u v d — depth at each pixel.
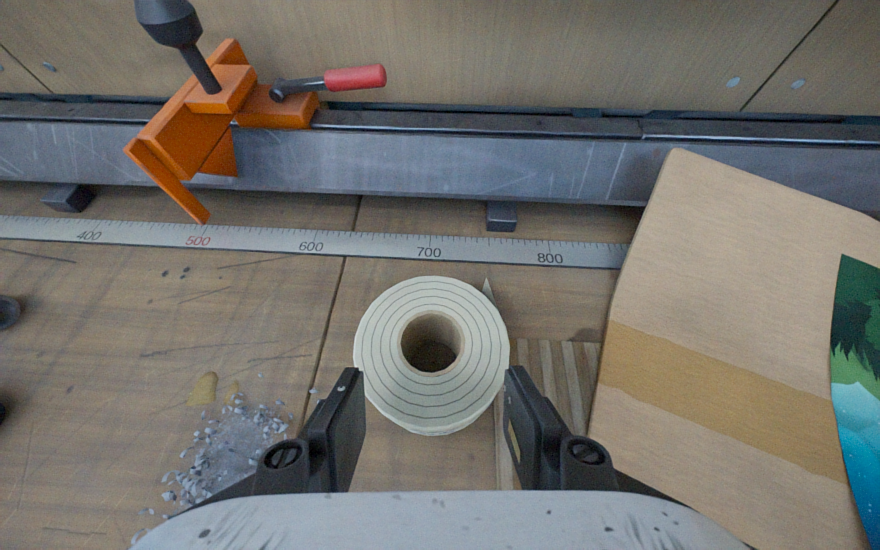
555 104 0.322
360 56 0.295
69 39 0.300
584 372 0.201
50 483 0.174
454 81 0.309
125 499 0.170
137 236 0.264
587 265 0.243
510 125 0.302
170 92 0.340
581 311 0.225
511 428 0.112
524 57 0.286
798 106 0.307
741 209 0.222
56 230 0.268
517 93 0.315
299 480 0.072
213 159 0.257
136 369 0.207
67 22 0.287
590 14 0.256
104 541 0.160
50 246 0.262
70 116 0.320
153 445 0.183
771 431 0.178
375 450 0.180
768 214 0.221
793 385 0.191
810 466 0.169
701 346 0.204
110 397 0.198
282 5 0.265
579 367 0.202
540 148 0.273
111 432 0.187
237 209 0.282
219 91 0.230
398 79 0.311
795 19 0.249
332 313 0.227
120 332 0.221
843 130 0.292
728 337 0.206
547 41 0.274
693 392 0.189
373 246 0.255
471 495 0.051
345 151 0.283
